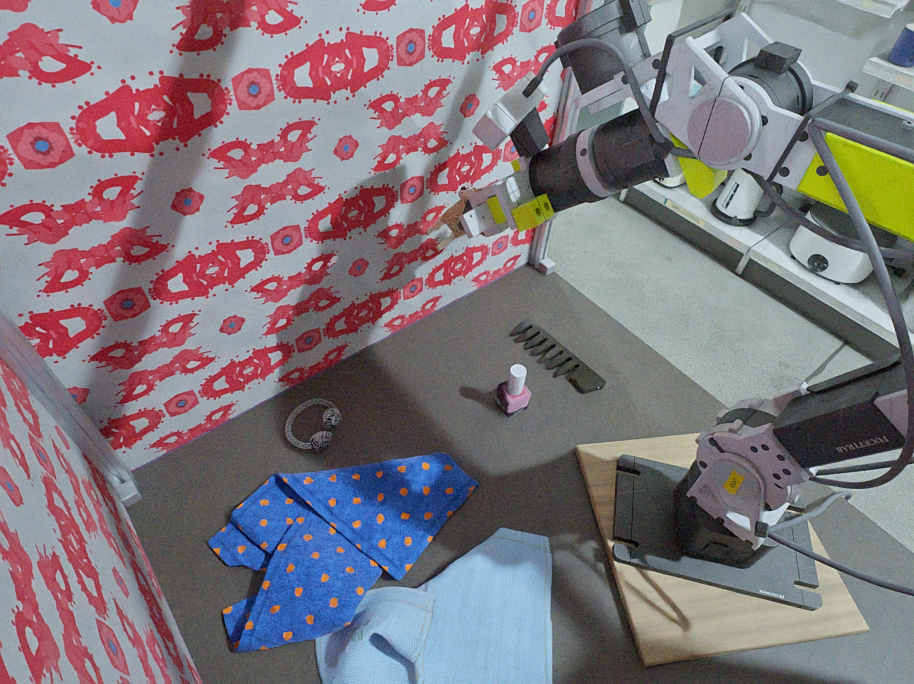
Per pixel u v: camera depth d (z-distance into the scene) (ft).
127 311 1.712
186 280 1.775
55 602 0.950
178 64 1.385
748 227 7.526
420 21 1.733
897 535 5.305
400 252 2.337
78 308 1.608
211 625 1.816
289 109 1.640
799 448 1.468
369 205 2.067
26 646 0.770
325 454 2.237
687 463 2.251
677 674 1.793
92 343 1.704
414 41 1.763
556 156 1.595
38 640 0.814
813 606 1.883
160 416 2.058
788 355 6.723
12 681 0.688
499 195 1.575
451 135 2.110
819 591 1.948
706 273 7.621
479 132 1.552
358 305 2.376
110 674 1.014
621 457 2.216
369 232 2.152
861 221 1.045
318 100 1.680
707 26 7.617
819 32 6.973
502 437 2.330
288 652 1.777
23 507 1.048
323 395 2.420
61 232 1.453
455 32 1.839
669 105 1.262
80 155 1.372
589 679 1.771
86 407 1.831
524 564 1.954
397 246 2.302
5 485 1.021
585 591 1.945
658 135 1.321
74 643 0.933
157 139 1.461
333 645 1.763
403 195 2.145
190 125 1.492
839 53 6.911
